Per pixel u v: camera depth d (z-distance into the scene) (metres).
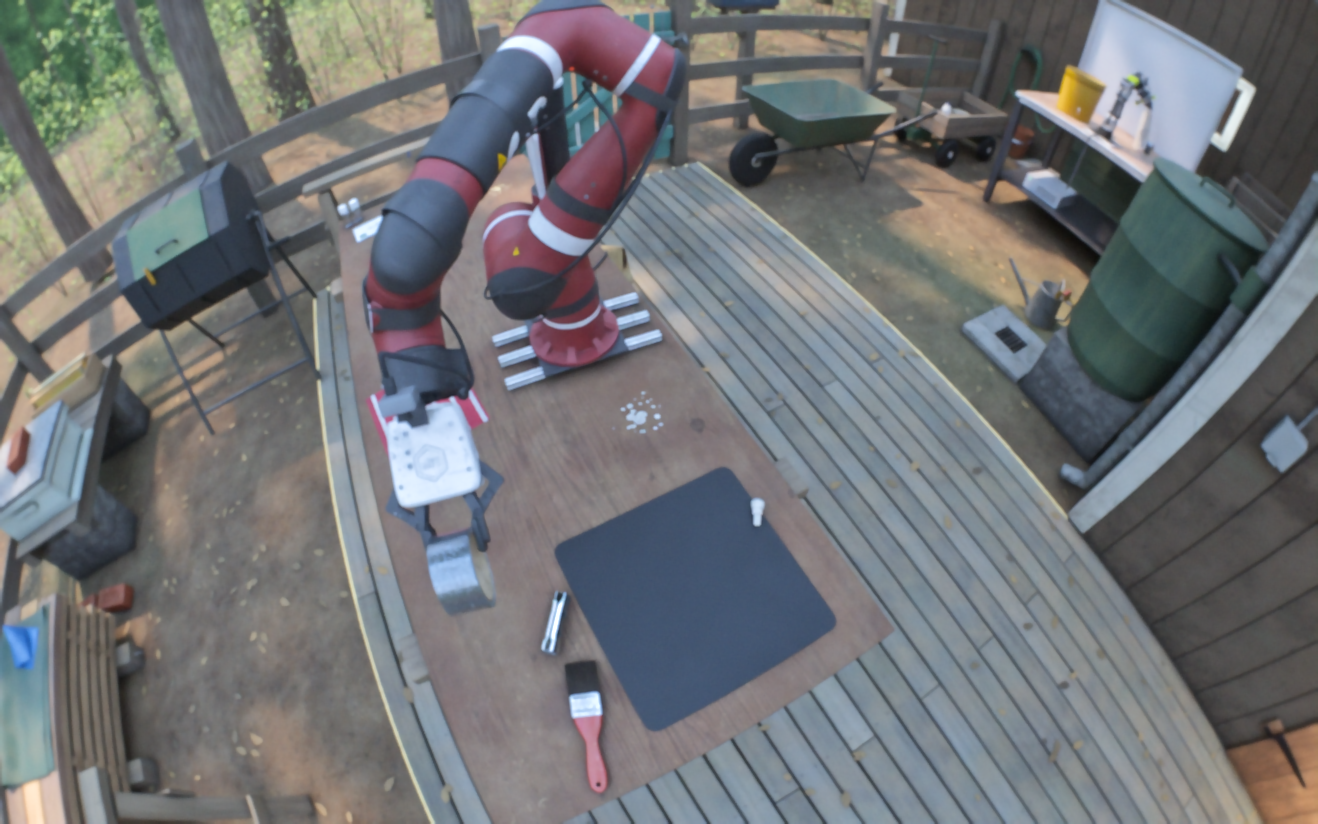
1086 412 1.927
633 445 1.107
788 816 1.288
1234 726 1.135
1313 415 0.778
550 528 0.996
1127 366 1.615
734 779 1.361
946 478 1.966
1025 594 1.672
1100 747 1.300
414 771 1.318
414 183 0.447
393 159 2.053
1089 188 3.245
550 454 1.091
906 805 1.281
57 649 0.949
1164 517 1.399
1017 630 1.602
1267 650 1.008
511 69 0.493
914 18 4.219
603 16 0.559
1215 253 1.117
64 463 1.297
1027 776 1.285
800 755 1.399
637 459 1.088
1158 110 2.261
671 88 0.632
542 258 0.788
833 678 1.539
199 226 1.468
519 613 0.897
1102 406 1.837
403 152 2.056
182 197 1.416
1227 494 1.132
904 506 1.896
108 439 1.851
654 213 2.973
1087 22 2.725
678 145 3.196
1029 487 1.938
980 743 1.375
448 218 0.464
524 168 1.809
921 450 2.042
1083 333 1.775
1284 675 0.930
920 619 1.642
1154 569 1.481
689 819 1.289
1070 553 1.757
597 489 1.047
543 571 0.945
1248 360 0.954
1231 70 1.614
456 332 0.660
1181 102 2.069
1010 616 1.627
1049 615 1.616
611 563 0.956
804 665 0.851
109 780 0.908
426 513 0.590
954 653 1.565
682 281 2.597
